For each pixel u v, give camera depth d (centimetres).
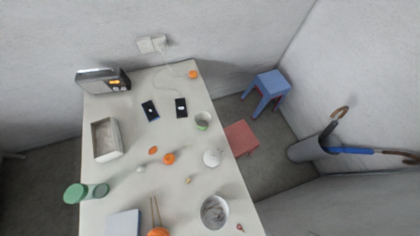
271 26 112.1
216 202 69.6
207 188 72.7
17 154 135.6
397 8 71.9
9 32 64.2
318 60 117.2
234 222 67.1
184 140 83.0
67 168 139.1
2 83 81.8
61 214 123.2
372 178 95.1
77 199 53.3
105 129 80.8
